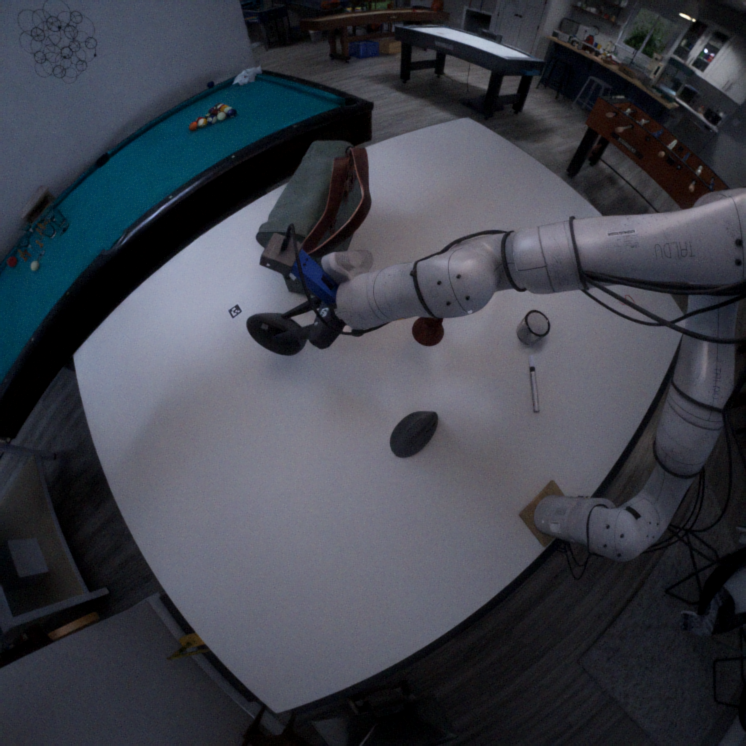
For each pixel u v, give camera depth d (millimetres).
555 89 2761
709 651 790
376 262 796
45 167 1216
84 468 1368
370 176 902
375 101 2322
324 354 727
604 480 627
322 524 621
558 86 2672
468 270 279
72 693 345
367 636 542
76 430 1437
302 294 773
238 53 1642
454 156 942
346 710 990
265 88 1255
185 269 814
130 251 913
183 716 603
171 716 562
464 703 982
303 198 568
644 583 1098
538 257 245
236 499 635
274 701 468
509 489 633
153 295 793
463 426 676
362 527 619
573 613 1116
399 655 523
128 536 1266
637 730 688
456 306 305
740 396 1244
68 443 1410
